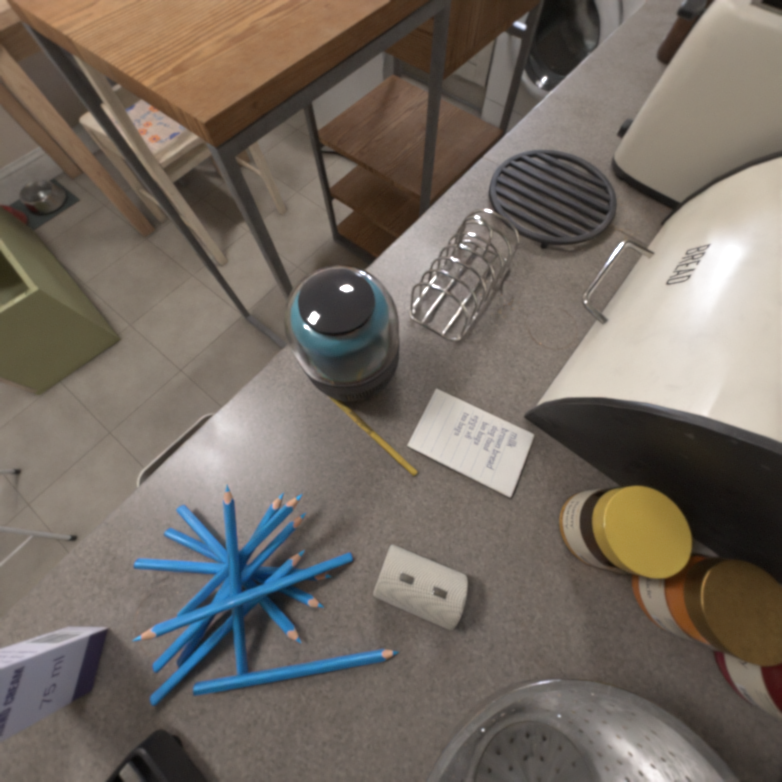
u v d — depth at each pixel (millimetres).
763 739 299
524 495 368
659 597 296
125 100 1004
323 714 302
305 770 289
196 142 1235
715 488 273
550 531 356
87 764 289
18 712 246
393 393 407
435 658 317
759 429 225
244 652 306
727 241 336
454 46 751
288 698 306
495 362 422
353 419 390
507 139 562
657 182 495
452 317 444
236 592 297
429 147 923
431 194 1106
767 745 298
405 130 1212
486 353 427
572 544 326
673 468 289
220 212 1695
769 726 302
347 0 567
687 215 424
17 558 1156
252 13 550
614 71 628
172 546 348
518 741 281
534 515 361
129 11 549
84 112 1726
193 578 338
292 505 292
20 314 1128
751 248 314
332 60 551
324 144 1211
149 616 327
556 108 591
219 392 1368
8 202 1693
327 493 367
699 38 386
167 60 505
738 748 297
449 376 415
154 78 490
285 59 509
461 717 302
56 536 1120
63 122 1198
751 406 235
